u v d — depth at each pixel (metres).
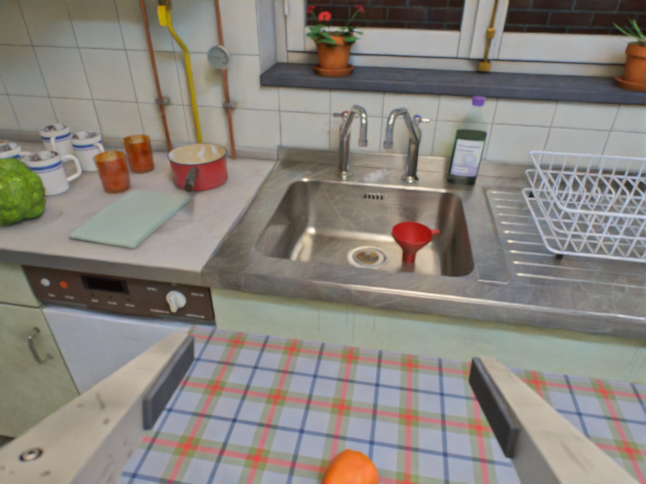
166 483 0.595
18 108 1.434
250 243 0.964
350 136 1.209
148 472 0.608
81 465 0.079
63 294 1.018
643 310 0.790
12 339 1.149
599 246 0.977
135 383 0.105
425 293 0.818
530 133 1.201
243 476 0.604
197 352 0.793
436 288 0.838
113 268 0.915
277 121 1.306
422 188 1.206
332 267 0.892
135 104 1.356
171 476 0.603
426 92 1.175
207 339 0.820
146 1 1.190
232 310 0.954
